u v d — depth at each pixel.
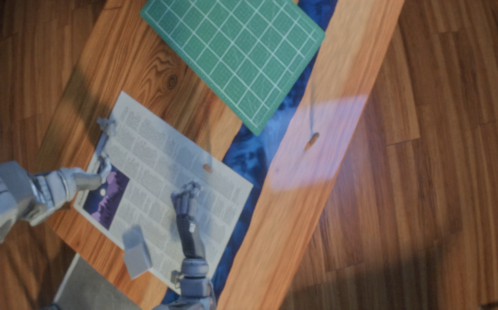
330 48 1.007
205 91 0.996
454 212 1.724
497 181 1.738
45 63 1.786
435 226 1.718
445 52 1.797
